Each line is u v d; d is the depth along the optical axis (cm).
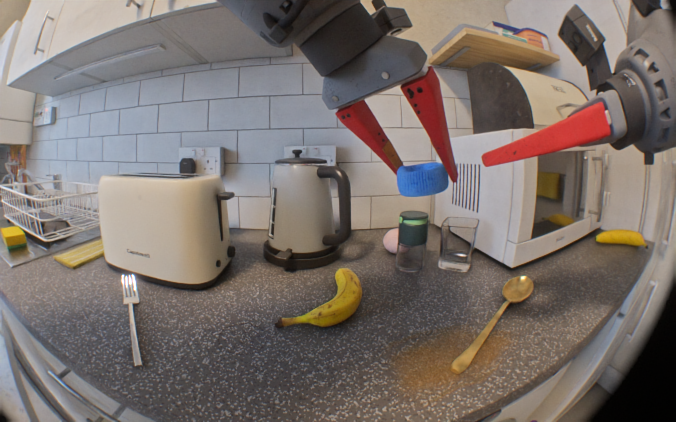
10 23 64.1
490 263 35.4
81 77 67.2
